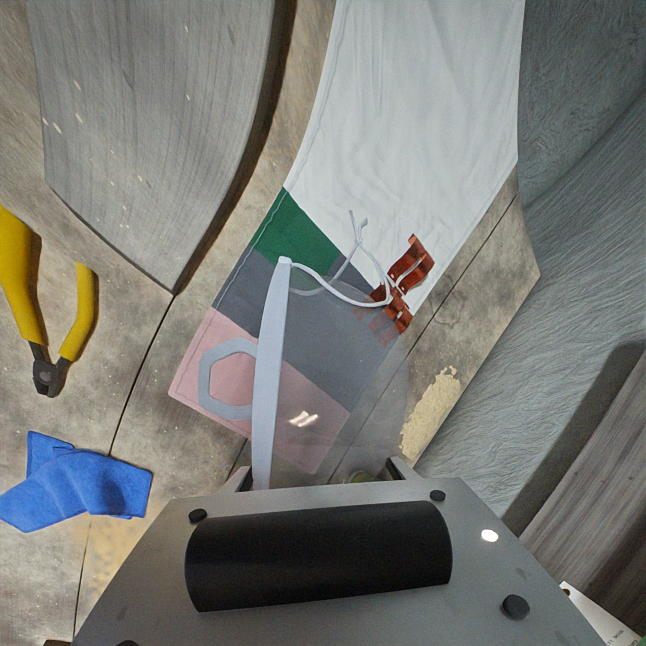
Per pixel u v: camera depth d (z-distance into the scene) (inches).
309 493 3.45
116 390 9.19
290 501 3.29
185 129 6.08
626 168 12.51
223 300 9.31
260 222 8.24
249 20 5.96
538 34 14.72
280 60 6.68
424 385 16.04
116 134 5.75
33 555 10.28
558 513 9.45
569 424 11.06
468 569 2.38
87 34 5.34
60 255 6.52
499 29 8.48
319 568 1.98
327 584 2.02
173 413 10.81
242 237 8.30
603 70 14.17
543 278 14.88
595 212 13.05
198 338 9.68
